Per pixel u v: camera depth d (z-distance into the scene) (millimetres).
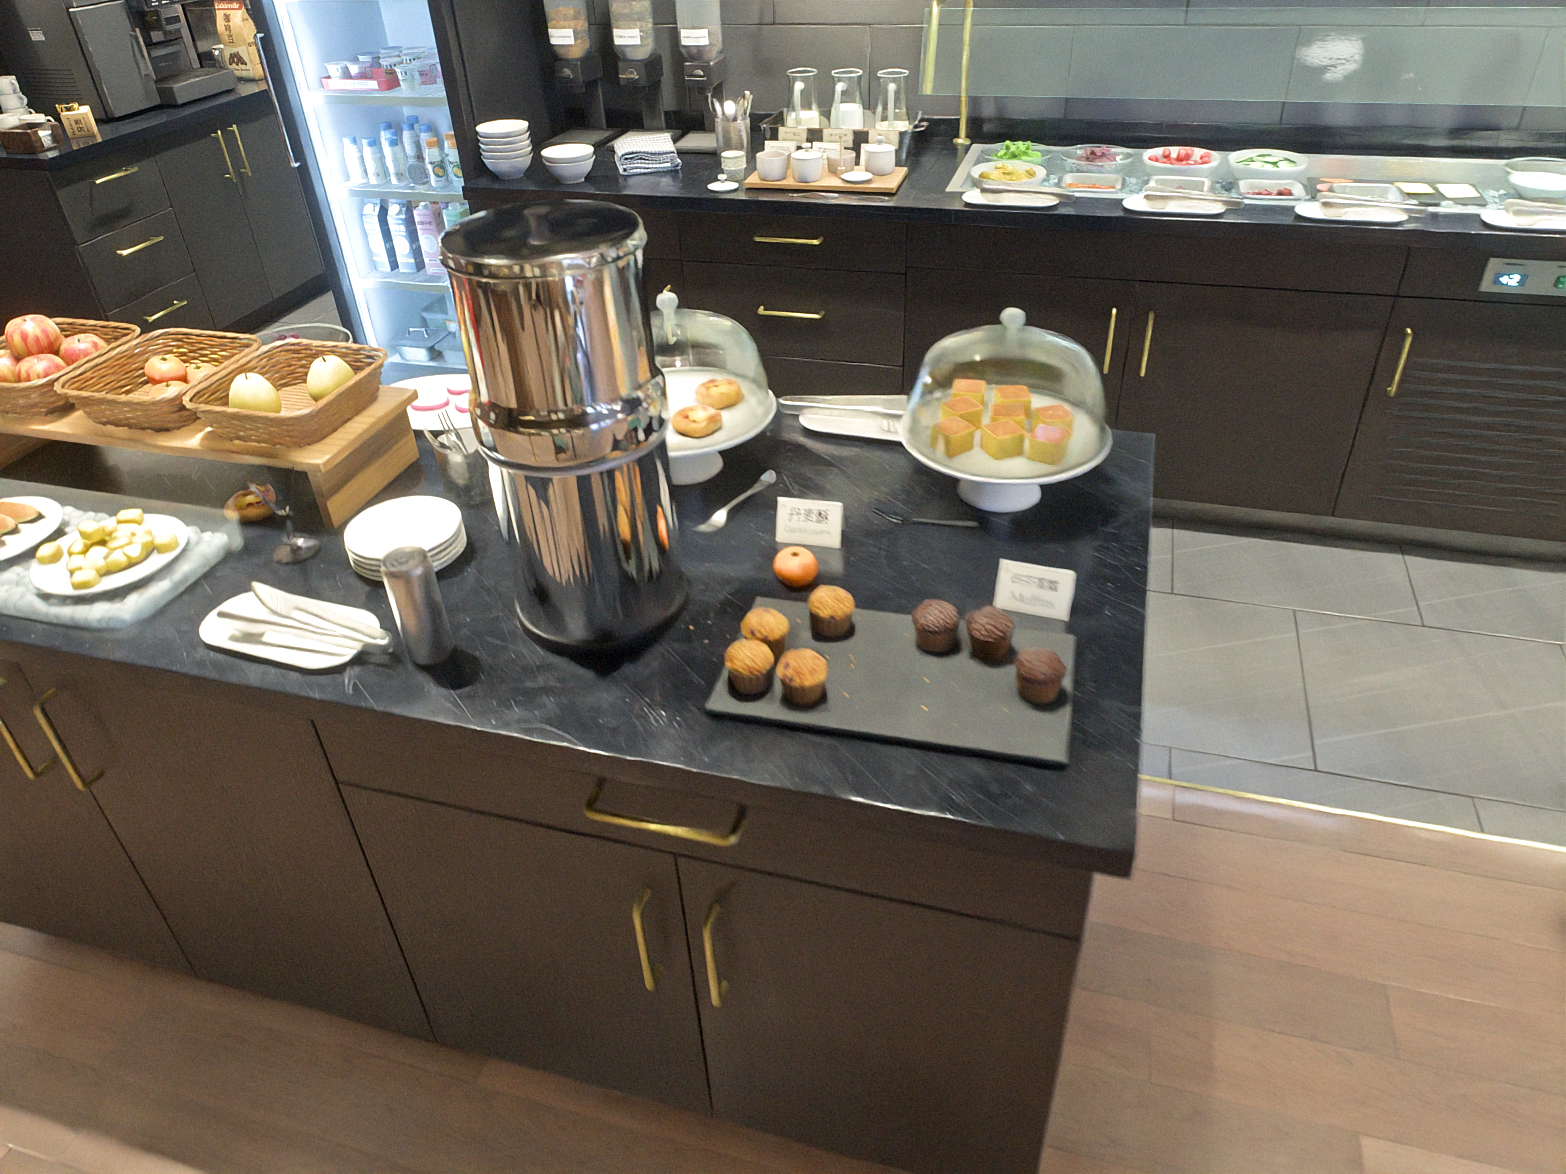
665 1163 1721
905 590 1425
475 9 3116
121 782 1612
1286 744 2425
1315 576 2937
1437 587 2874
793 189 2977
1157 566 3006
